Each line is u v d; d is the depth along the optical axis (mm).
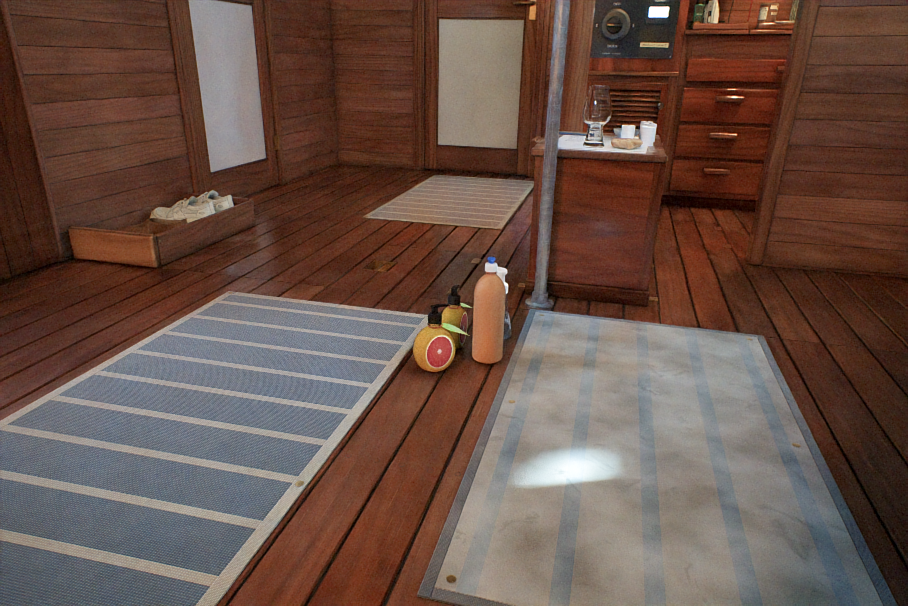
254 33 3306
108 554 978
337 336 1732
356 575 949
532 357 1636
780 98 2243
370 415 1364
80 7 2262
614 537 1030
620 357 1647
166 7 2663
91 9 2307
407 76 4097
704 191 3283
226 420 1330
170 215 2590
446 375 1543
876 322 1921
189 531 1025
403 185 3773
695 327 1854
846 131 2206
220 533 1021
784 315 1957
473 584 932
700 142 3207
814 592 939
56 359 1583
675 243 2701
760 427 1350
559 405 1413
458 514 1071
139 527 1032
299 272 2241
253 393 1436
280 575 947
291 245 2550
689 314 1948
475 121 4123
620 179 1891
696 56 3100
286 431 1295
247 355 1614
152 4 2586
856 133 2200
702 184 3273
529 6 3799
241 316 1849
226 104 3138
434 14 3950
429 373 1549
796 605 915
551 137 1806
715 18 3037
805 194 2304
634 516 1078
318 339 1712
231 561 966
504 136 4109
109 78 2412
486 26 3907
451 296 1626
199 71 2920
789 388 1521
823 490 1159
